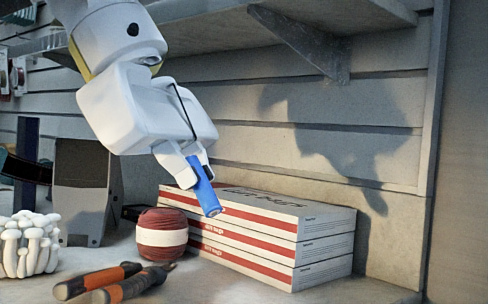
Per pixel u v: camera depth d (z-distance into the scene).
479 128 0.518
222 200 0.603
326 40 0.611
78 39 0.423
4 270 0.490
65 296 0.409
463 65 0.533
